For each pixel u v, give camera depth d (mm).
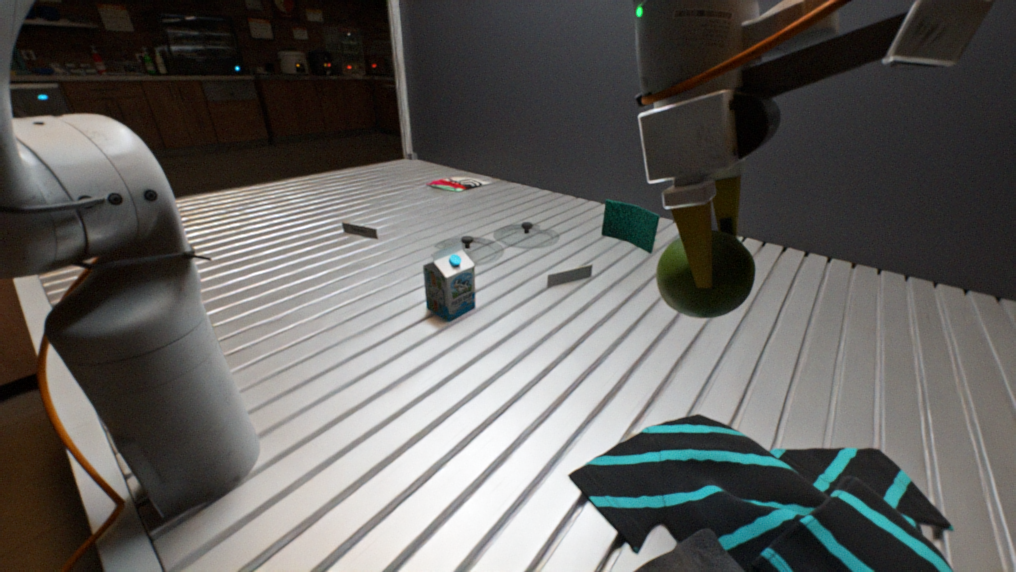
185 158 4983
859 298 759
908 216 817
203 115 5138
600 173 1211
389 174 1487
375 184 1372
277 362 554
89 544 339
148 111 4733
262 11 5857
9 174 212
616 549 362
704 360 583
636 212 928
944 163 759
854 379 556
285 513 371
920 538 322
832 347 620
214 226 987
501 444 445
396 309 680
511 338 617
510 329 638
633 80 1055
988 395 536
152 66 5061
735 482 401
